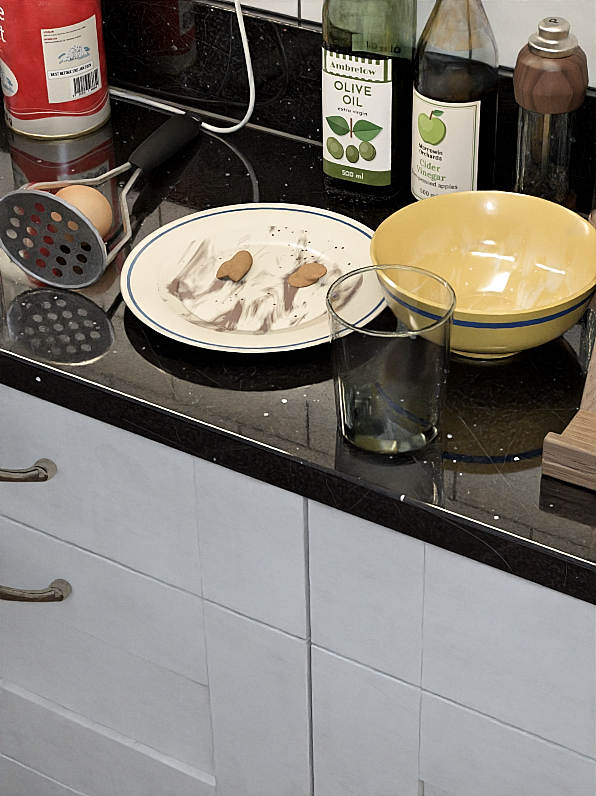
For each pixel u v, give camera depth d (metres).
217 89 1.503
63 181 1.348
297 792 1.362
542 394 1.185
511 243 1.279
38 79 1.459
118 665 1.416
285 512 1.203
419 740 1.253
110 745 1.468
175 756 1.439
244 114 1.502
